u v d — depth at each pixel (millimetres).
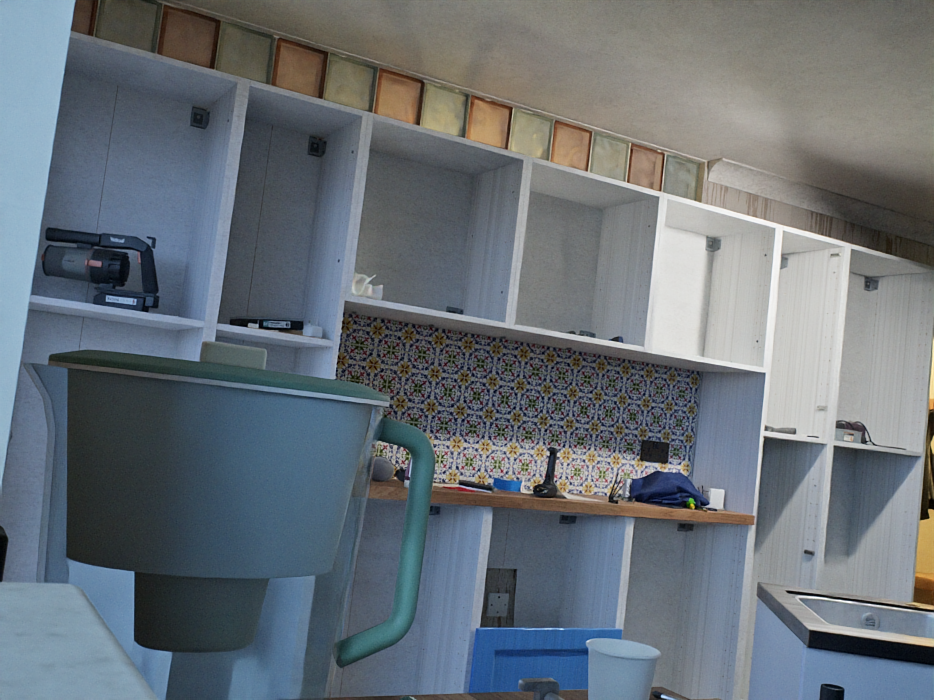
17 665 226
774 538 4271
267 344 3310
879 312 4684
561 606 3860
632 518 3601
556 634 3410
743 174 4343
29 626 262
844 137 3776
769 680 2117
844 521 4640
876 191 4457
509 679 3328
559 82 3542
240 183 3273
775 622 2118
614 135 4068
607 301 3875
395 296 3539
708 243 4249
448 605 3419
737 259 4135
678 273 4172
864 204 4664
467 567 3343
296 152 3367
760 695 2201
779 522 4259
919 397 4433
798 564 4139
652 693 914
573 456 3924
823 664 1812
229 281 3251
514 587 3794
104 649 248
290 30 3346
